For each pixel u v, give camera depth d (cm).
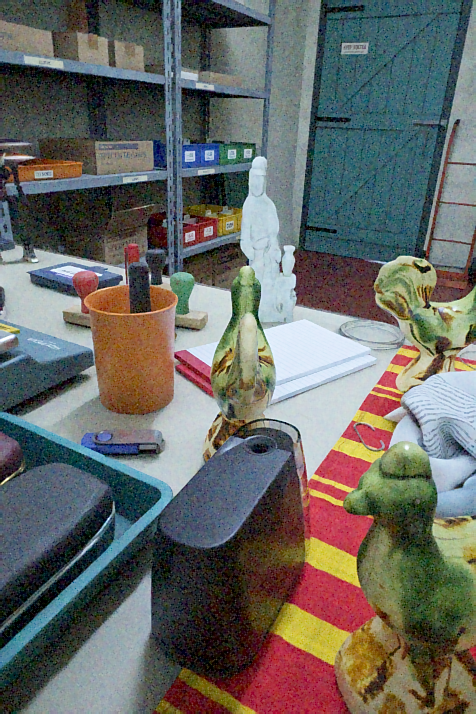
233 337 35.8
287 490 25.0
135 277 38.9
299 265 411.5
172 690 22.1
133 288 39.3
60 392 45.8
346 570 28.6
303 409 44.9
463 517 20.7
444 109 366.3
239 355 28.4
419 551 16.8
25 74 194.4
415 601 17.0
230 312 67.1
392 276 45.1
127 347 39.9
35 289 72.5
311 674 23.0
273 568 23.7
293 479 25.6
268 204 58.5
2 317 61.4
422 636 17.5
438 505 29.2
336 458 38.2
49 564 23.5
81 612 25.6
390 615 17.7
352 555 29.6
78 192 233.9
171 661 23.5
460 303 44.7
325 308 316.5
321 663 23.5
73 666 23.0
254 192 57.4
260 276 61.7
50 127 212.1
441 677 20.3
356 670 21.8
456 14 342.7
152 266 69.6
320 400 46.5
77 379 48.2
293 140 421.8
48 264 84.9
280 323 64.1
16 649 20.6
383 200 410.7
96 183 183.1
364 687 21.1
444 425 35.1
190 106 290.8
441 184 366.7
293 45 381.3
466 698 20.6
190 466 36.8
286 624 25.3
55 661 23.2
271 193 390.2
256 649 22.9
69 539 24.6
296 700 22.0
